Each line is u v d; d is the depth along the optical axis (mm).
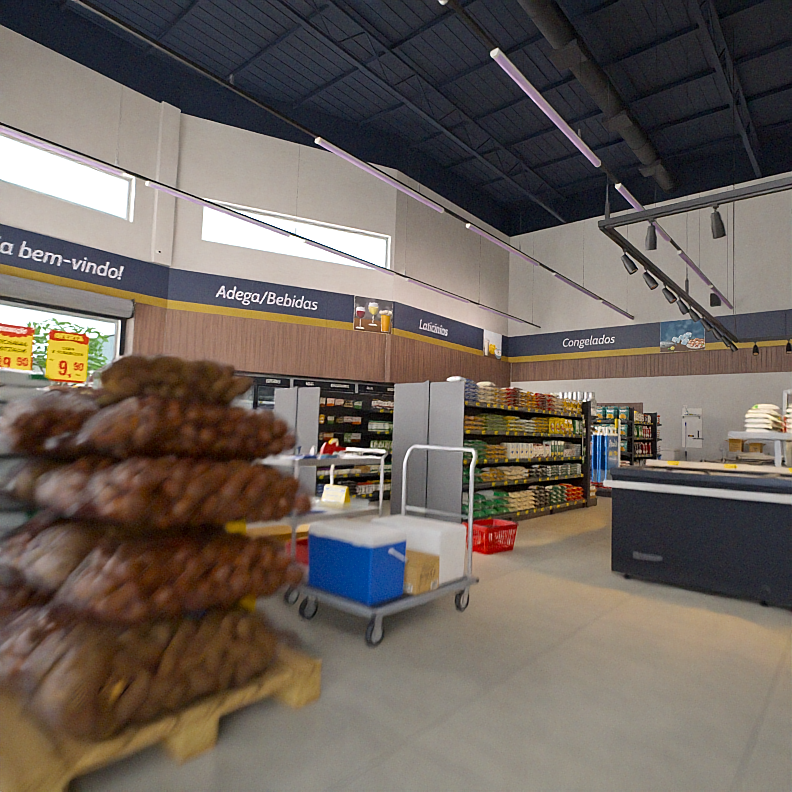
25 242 8629
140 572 1571
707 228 13161
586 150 5911
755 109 11284
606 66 10014
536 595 3502
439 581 2971
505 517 6154
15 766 1375
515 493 6528
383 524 3233
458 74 10507
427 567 2861
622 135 11275
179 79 10695
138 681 1533
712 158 13198
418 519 3342
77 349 9358
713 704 2126
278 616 2945
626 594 3596
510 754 1745
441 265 13999
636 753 1776
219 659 1712
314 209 11791
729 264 12799
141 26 9552
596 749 1790
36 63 8827
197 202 7649
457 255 14566
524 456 6679
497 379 15801
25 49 8712
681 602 3460
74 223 9220
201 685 1656
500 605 3270
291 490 2023
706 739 1874
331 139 12030
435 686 2195
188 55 10242
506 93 11064
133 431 1782
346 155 6221
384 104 11582
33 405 2059
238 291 10971
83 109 9355
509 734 1862
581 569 4237
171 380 2031
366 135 12402
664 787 1606
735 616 3218
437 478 5701
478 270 15362
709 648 2704
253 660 1806
